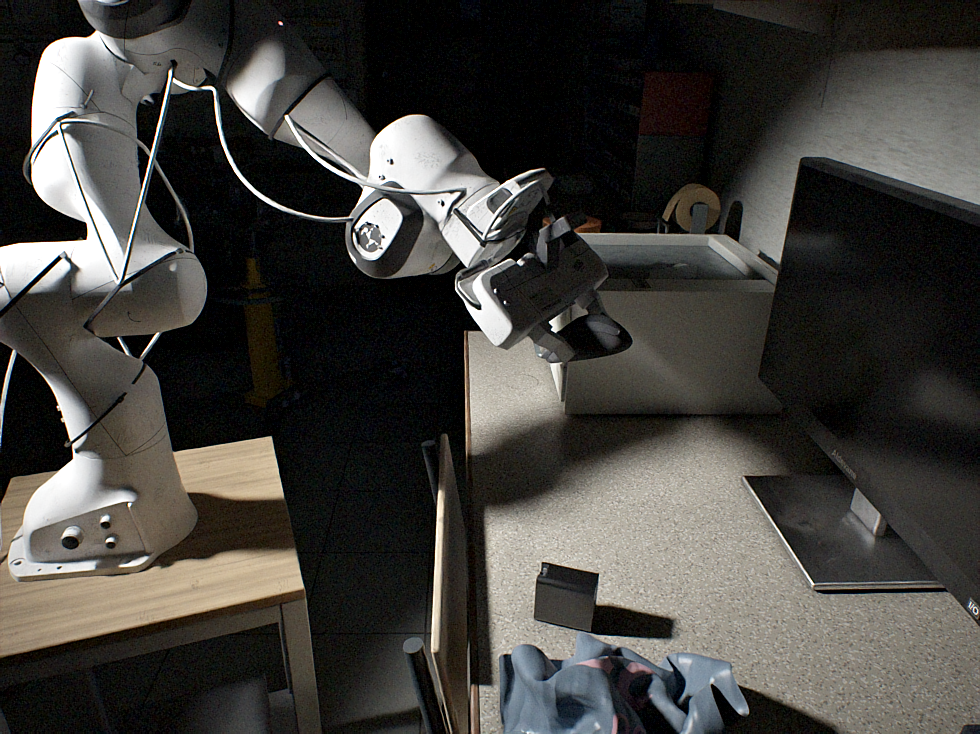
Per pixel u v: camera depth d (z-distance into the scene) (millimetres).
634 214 1730
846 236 831
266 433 2358
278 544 908
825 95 1176
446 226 743
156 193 2882
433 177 735
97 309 750
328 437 2536
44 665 755
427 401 2805
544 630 721
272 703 1331
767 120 1400
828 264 872
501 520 889
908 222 715
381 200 751
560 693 553
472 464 1007
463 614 884
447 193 736
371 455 2430
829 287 870
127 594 819
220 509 973
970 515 625
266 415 2472
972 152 834
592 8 3132
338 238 3714
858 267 806
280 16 821
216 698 1220
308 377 2988
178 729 1163
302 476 2305
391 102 7566
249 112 812
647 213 1722
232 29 775
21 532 904
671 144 1706
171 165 3095
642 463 1016
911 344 710
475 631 719
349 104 852
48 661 755
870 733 614
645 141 1701
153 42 789
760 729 617
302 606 846
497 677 666
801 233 942
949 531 652
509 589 776
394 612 1758
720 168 1654
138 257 763
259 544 907
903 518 722
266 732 1162
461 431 2591
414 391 2884
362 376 2795
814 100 1213
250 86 790
